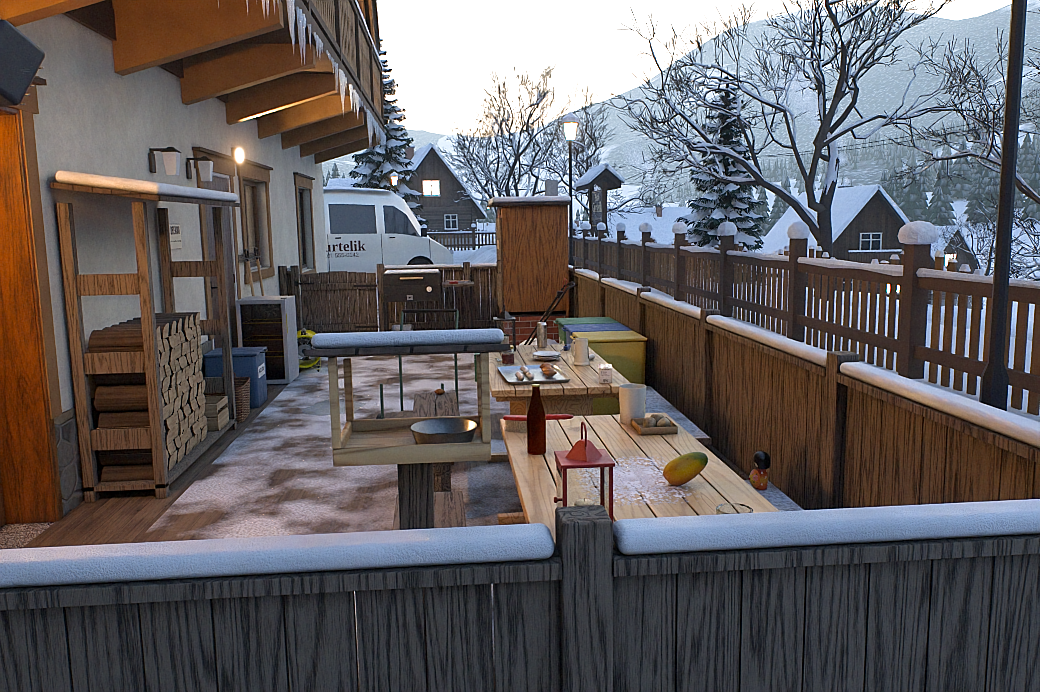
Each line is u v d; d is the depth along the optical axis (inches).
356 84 407.38
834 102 574.33
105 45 213.68
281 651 56.97
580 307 371.70
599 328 255.51
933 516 59.61
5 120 167.03
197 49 221.85
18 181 168.87
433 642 57.88
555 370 182.92
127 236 224.69
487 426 63.01
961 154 372.76
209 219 303.85
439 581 56.14
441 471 172.94
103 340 191.42
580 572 57.18
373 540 56.73
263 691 57.26
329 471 212.70
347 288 429.67
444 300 464.23
